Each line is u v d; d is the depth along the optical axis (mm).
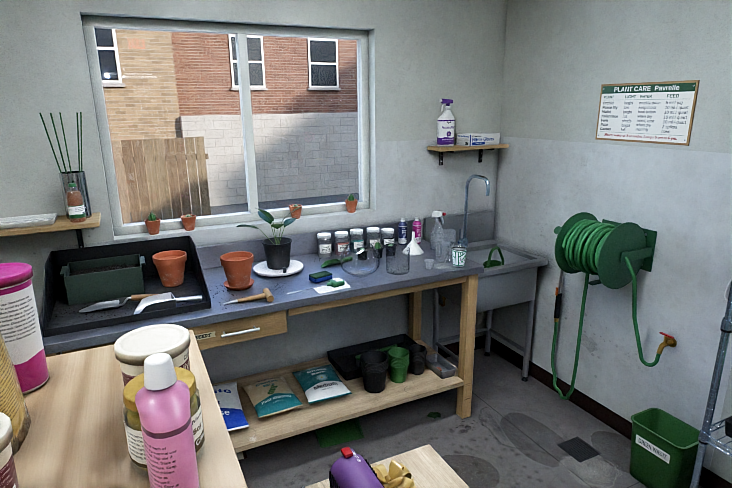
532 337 3179
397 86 2826
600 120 2525
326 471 2416
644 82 2292
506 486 2308
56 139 2186
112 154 2362
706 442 1789
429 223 3113
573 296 2834
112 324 1920
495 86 3114
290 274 2438
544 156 2895
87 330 1883
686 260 2225
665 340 2305
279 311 2176
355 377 2769
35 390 712
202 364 778
